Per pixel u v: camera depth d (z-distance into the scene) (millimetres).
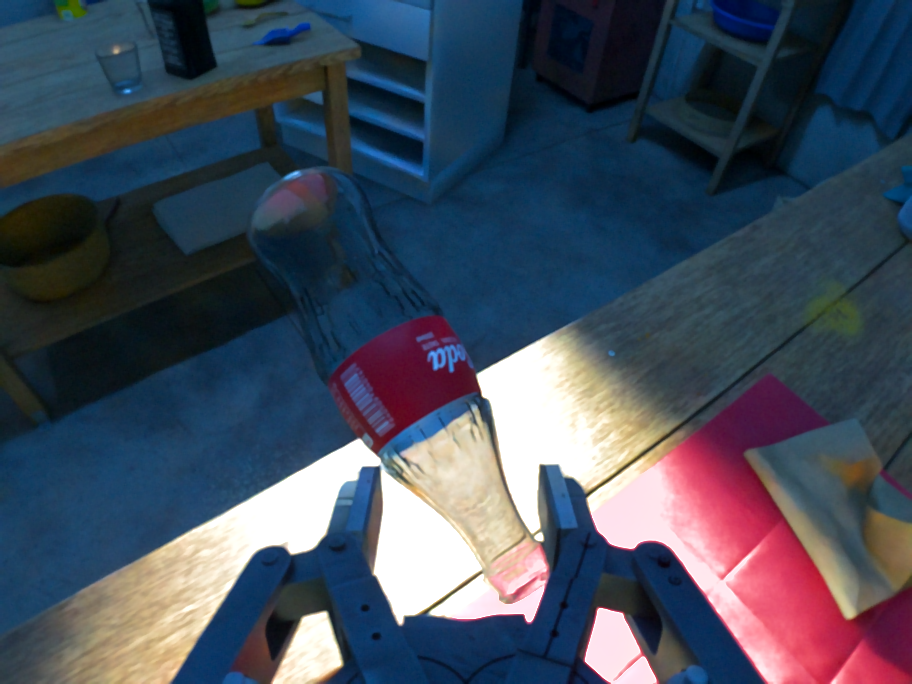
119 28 1331
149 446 1457
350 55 1301
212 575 449
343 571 153
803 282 733
